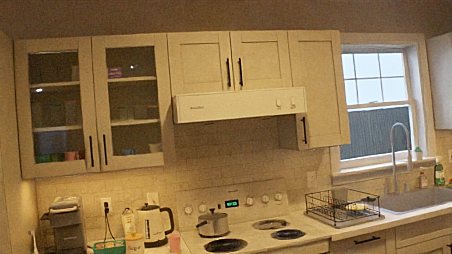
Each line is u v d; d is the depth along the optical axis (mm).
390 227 2120
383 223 2107
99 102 2043
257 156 2590
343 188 2586
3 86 1733
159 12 2461
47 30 2266
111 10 2378
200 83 2200
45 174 1948
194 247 2020
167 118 2140
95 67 2045
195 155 2477
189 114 2003
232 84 2252
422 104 3005
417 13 3040
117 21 2386
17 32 2215
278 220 2440
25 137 1929
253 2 2642
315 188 2697
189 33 2196
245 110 2087
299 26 2730
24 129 1929
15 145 1862
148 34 2132
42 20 2259
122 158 2063
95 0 2353
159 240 2065
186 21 2507
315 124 2395
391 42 2948
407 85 3119
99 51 2055
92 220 2282
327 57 2442
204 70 2218
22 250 1780
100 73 2051
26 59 1947
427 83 3011
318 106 2406
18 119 1923
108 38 2071
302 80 2385
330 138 2411
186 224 2362
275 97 2138
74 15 2314
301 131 2358
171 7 2484
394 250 2157
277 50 2348
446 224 2285
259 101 2111
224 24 2577
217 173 2510
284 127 2527
